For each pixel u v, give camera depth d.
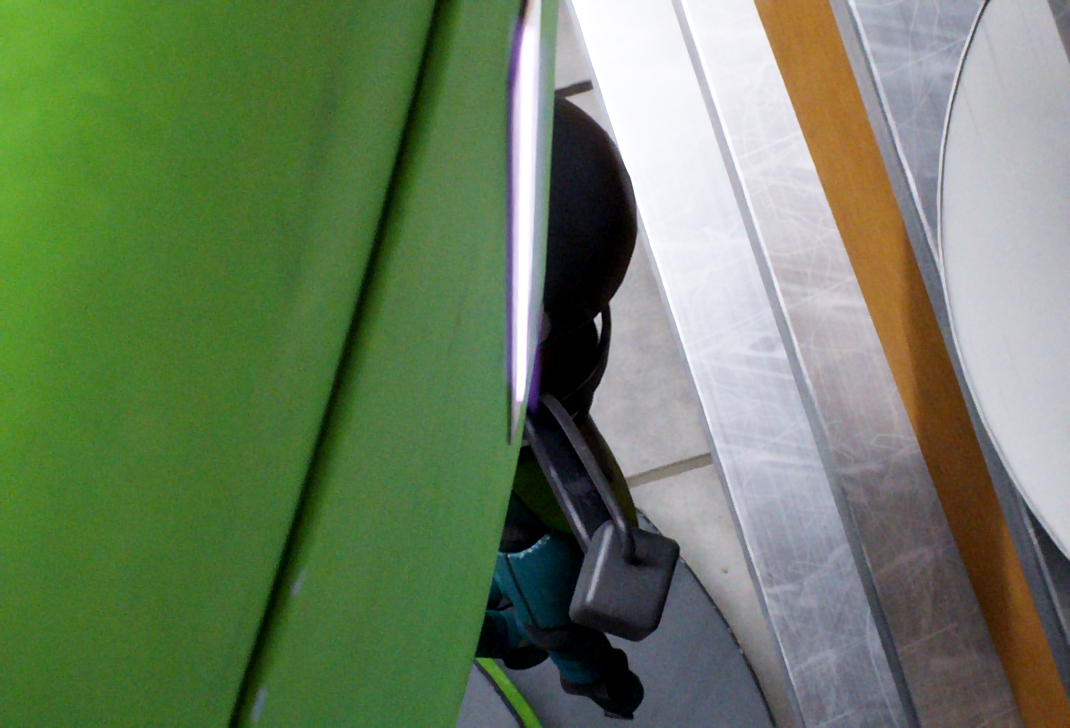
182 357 0.112
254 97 0.114
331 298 0.133
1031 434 0.722
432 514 0.216
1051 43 0.744
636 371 1.462
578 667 0.943
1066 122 0.741
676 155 1.340
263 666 0.140
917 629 0.995
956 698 0.991
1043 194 0.737
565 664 0.943
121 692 0.113
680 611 1.391
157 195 0.109
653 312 1.469
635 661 1.386
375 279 0.144
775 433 1.314
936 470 0.988
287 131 0.117
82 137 0.107
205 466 0.116
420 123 0.146
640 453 1.454
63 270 0.106
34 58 0.106
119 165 0.108
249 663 0.140
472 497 0.266
